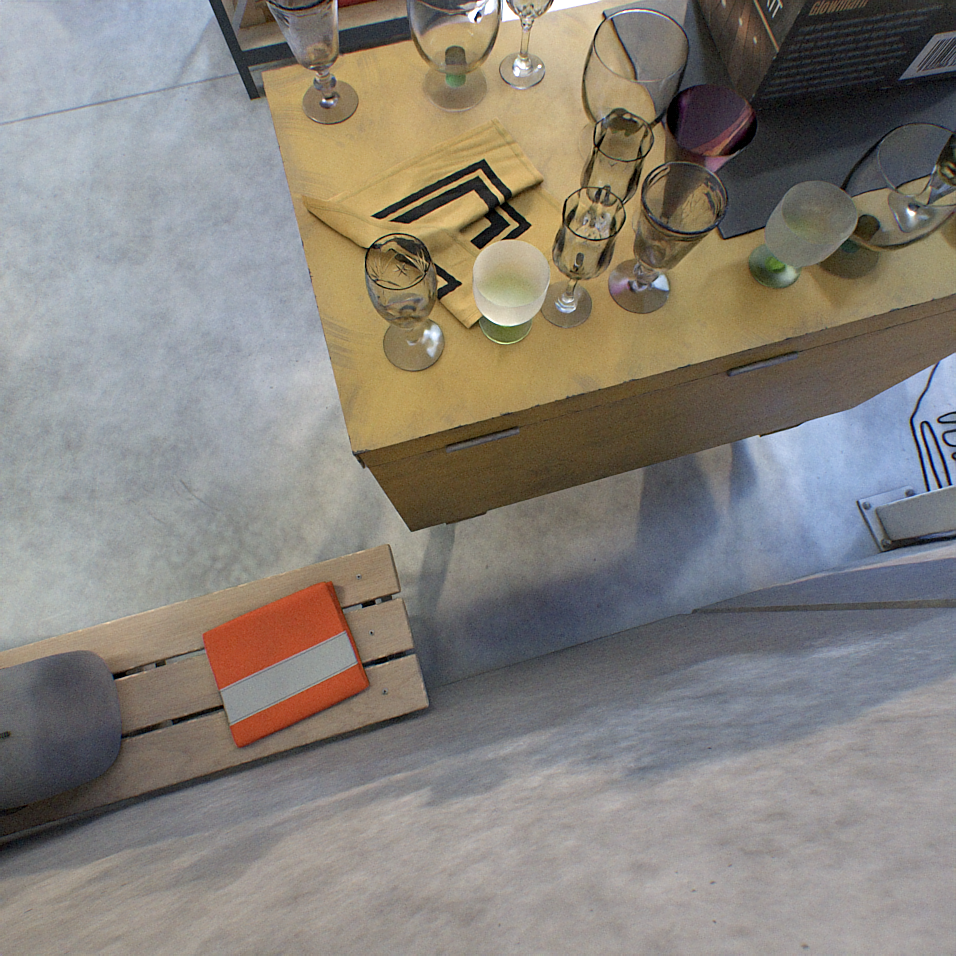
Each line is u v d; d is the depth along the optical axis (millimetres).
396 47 812
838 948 190
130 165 1823
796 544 1508
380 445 655
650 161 761
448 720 869
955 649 480
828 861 240
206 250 1741
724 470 1561
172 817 746
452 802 466
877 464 1566
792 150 760
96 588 1473
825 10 652
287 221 1769
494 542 1507
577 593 1473
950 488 1283
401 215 736
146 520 1520
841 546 1506
